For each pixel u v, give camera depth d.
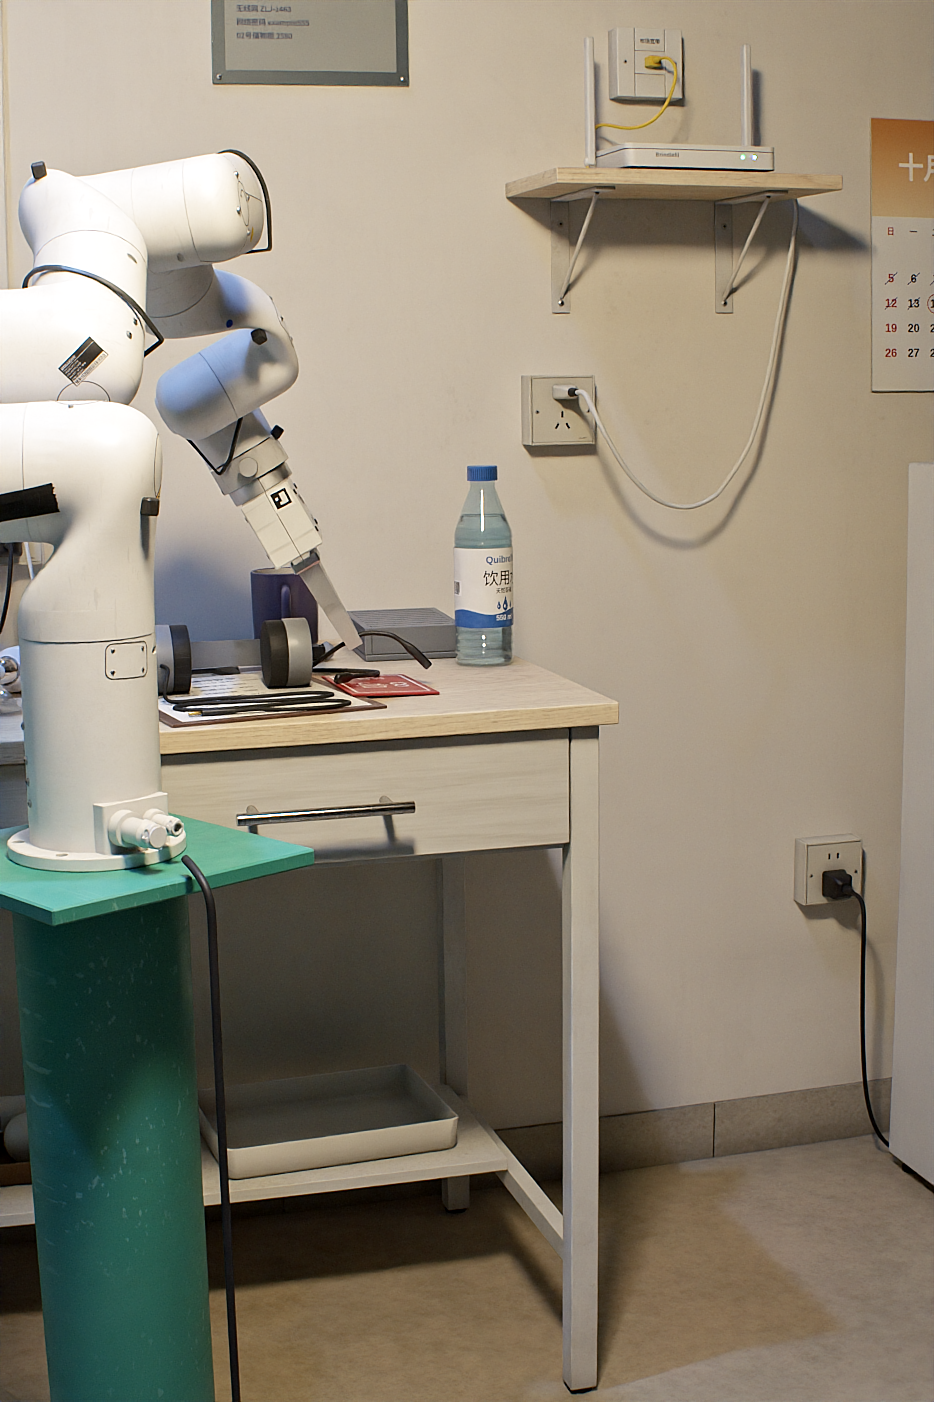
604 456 2.472
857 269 2.524
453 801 1.890
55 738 1.320
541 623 2.485
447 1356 2.127
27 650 1.323
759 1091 2.679
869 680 2.623
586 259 2.425
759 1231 2.428
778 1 2.438
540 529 2.465
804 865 2.604
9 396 1.355
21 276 2.247
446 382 2.403
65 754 1.320
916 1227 2.421
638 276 2.447
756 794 2.604
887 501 2.588
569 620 2.495
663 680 2.542
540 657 2.492
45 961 1.336
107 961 1.329
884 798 2.658
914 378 2.564
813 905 2.654
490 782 1.897
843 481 2.566
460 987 2.454
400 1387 2.060
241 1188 2.156
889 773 2.653
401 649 2.196
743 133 2.355
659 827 2.574
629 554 2.502
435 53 2.333
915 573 2.460
